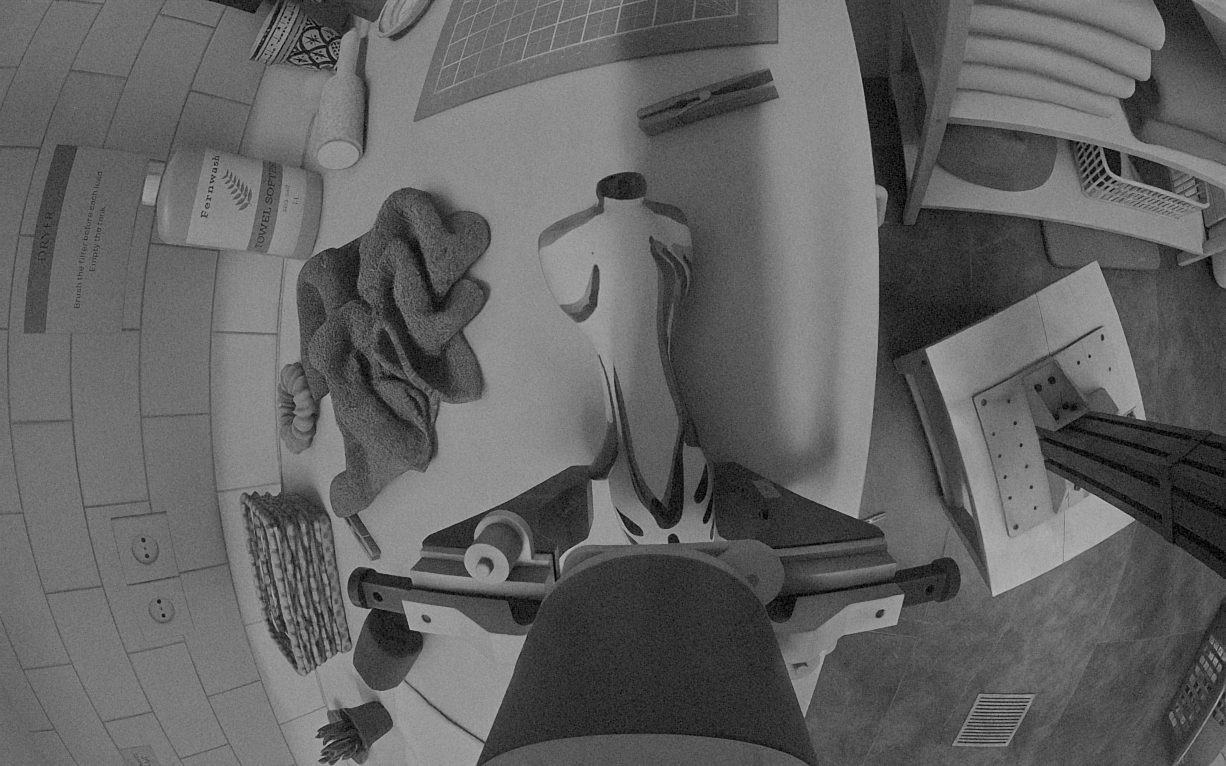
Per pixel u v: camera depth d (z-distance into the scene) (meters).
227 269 0.407
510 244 0.262
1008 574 0.411
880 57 0.720
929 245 0.835
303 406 0.389
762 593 0.090
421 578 0.110
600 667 0.055
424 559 0.117
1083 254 0.599
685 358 0.207
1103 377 0.336
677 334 0.209
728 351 0.197
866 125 0.158
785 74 0.175
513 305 0.260
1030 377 0.396
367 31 0.403
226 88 0.339
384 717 0.379
